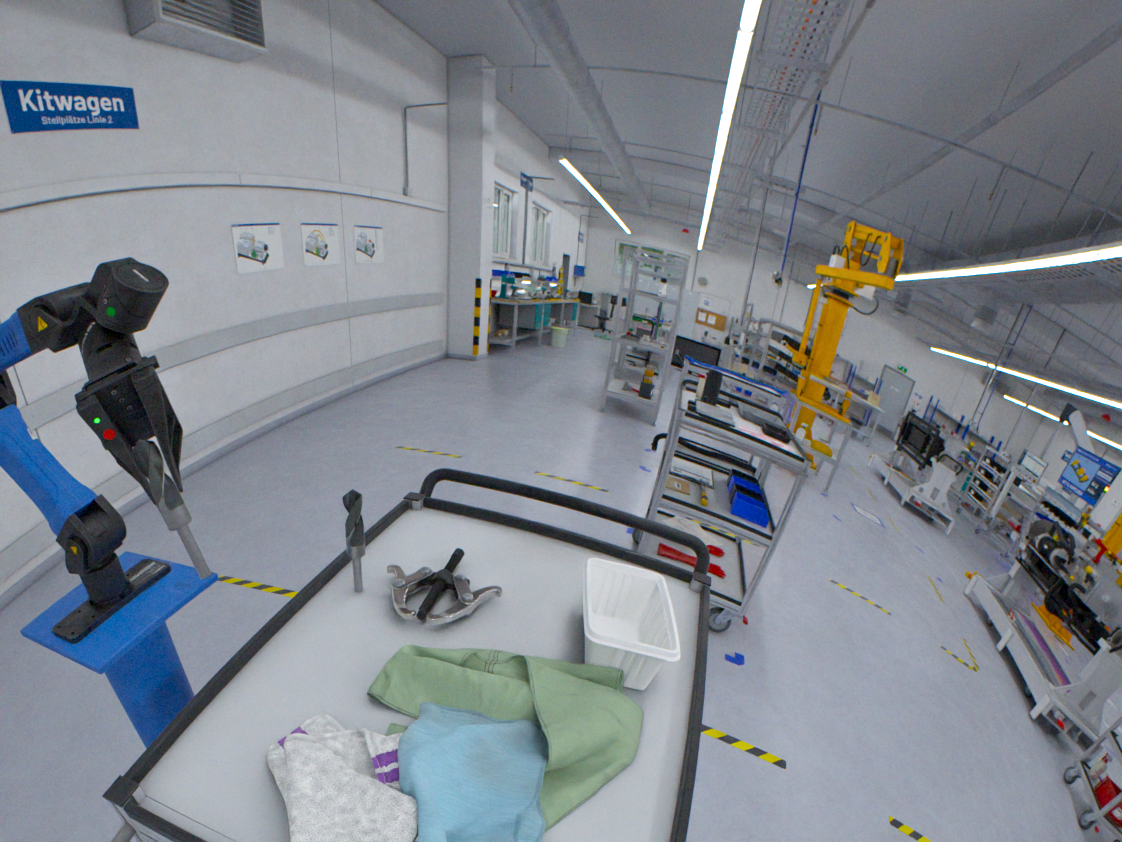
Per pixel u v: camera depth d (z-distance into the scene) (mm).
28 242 1253
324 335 3575
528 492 791
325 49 1202
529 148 3956
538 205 5442
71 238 1418
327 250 2928
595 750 500
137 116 1021
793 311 6927
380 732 550
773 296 6923
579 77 1381
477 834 445
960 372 4843
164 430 373
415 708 561
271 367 3309
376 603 678
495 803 463
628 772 512
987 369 4184
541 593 685
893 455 4188
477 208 3590
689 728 533
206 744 553
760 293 7075
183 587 687
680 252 7313
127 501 2887
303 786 471
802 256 5315
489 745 488
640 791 499
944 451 2950
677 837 448
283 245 2573
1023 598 2108
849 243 1698
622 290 2957
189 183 1609
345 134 2043
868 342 6192
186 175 1546
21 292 1445
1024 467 2594
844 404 2805
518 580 704
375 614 664
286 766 485
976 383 4697
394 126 2255
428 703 555
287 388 3594
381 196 2836
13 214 1064
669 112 2023
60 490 521
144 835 530
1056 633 2703
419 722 524
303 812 456
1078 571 1209
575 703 521
